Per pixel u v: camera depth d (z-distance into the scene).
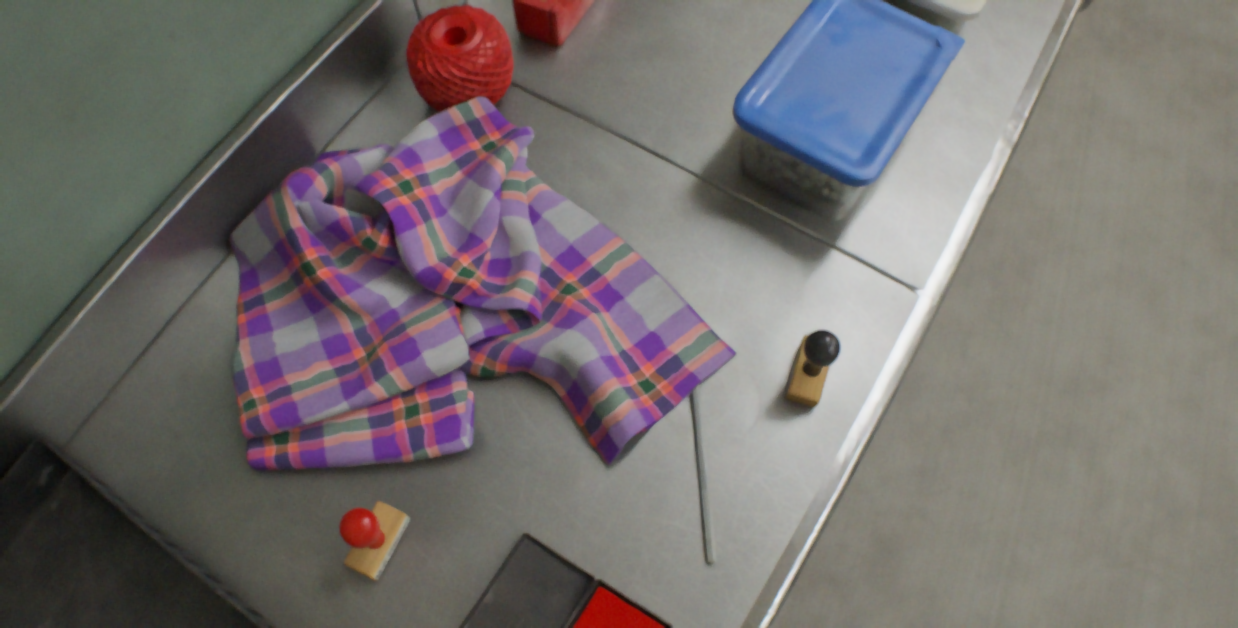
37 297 0.656
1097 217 1.823
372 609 0.673
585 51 0.916
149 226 0.711
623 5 0.945
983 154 0.858
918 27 0.803
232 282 0.800
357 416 0.727
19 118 0.563
